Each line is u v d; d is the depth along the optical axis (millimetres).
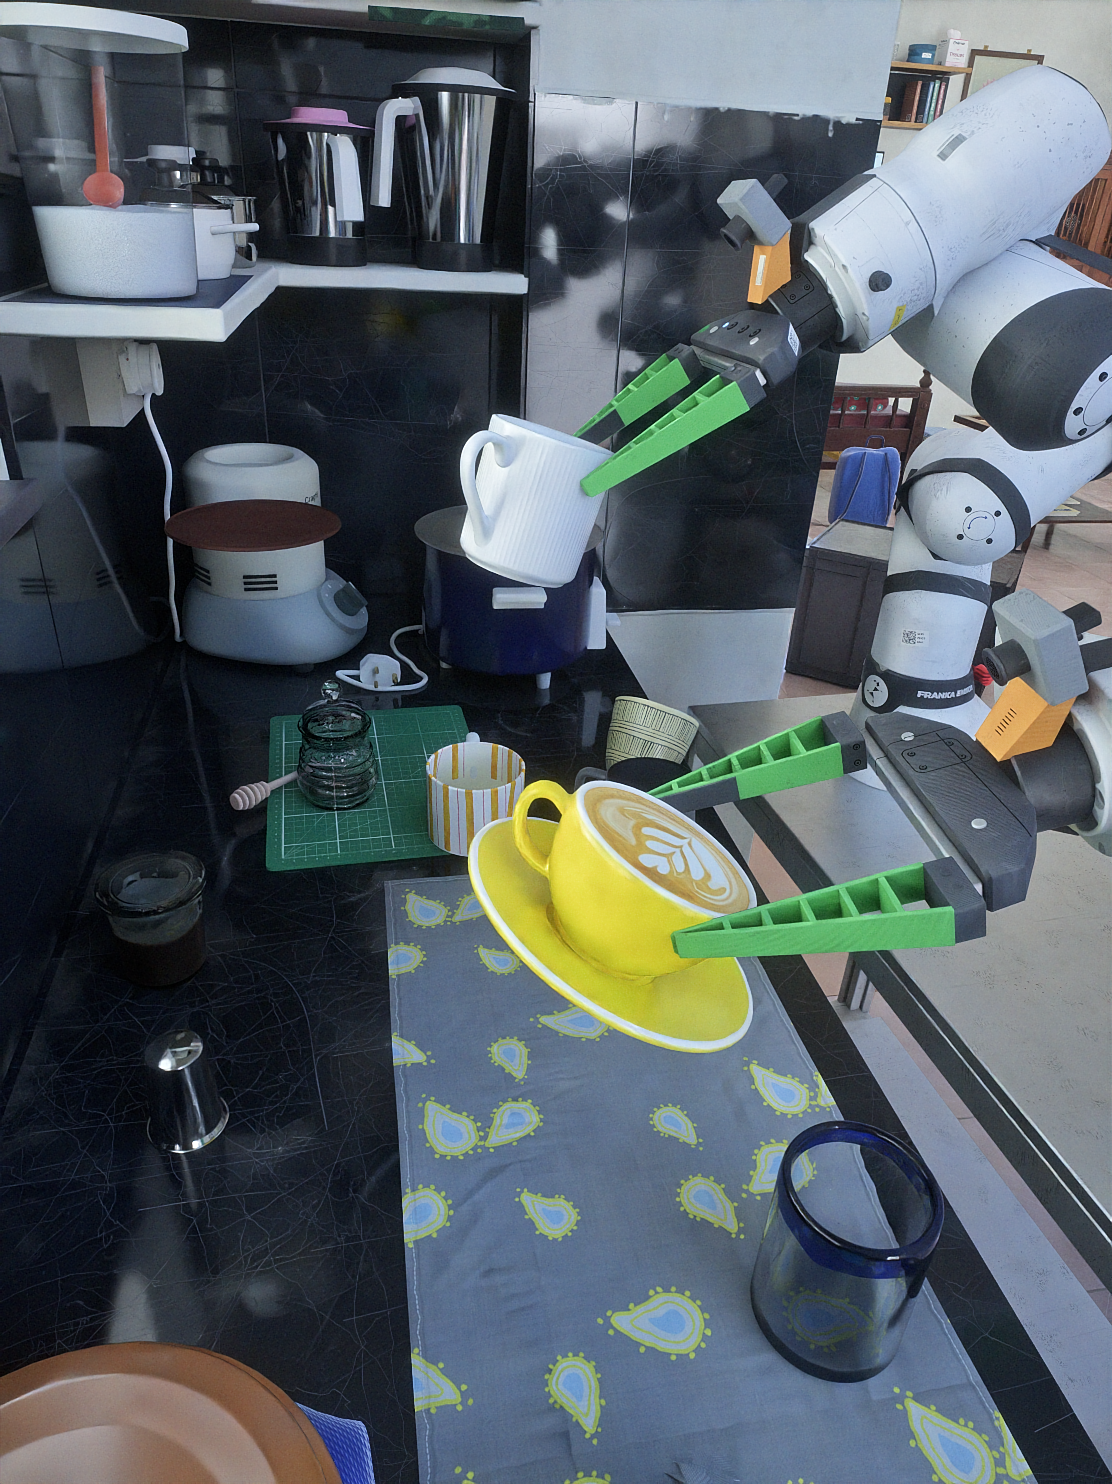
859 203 573
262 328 1294
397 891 863
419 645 1338
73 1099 654
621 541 1393
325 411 1359
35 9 629
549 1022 734
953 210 569
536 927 425
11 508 700
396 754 1069
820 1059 716
